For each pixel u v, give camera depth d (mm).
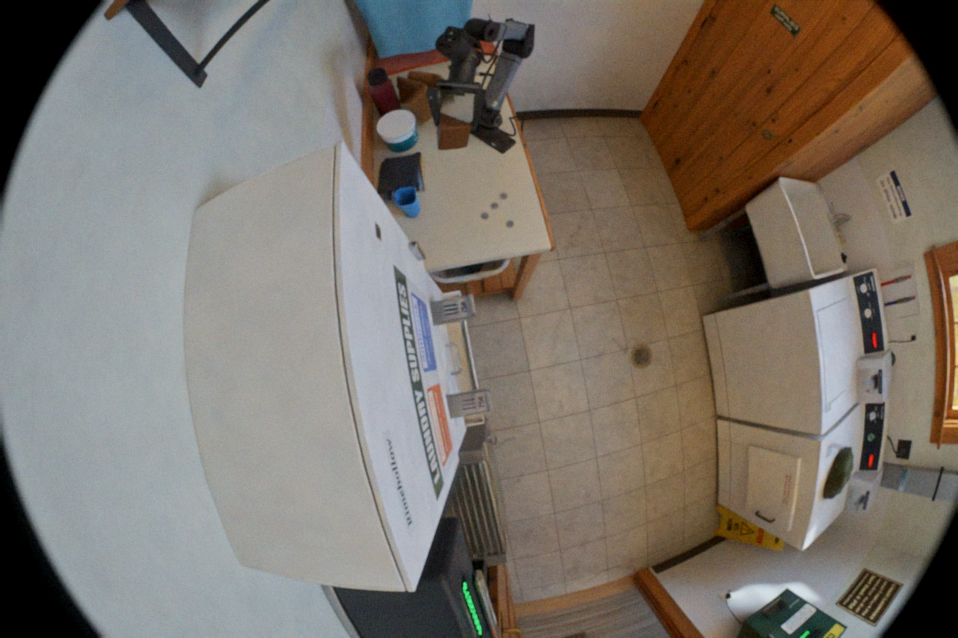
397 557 187
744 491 1301
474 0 919
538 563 1567
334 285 214
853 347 809
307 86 488
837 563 515
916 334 418
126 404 120
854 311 836
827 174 890
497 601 757
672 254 1810
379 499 193
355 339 220
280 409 201
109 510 62
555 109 1844
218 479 191
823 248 1046
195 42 140
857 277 793
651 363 1724
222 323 210
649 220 1839
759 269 1747
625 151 1909
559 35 1184
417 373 391
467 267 1553
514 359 1733
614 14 1000
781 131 801
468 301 626
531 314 1764
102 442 82
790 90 625
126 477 96
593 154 1902
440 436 444
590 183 1870
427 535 261
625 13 980
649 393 1701
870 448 644
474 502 868
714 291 1779
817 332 826
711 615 847
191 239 222
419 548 228
